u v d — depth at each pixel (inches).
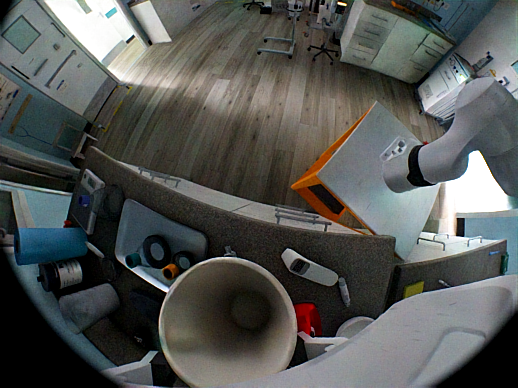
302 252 10.92
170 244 10.55
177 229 11.25
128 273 8.46
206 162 49.97
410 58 53.18
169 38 82.97
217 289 3.31
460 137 6.54
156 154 50.66
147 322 6.14
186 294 2.26
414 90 66.83
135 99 63.13
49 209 11.55
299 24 89.60
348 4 55.25
